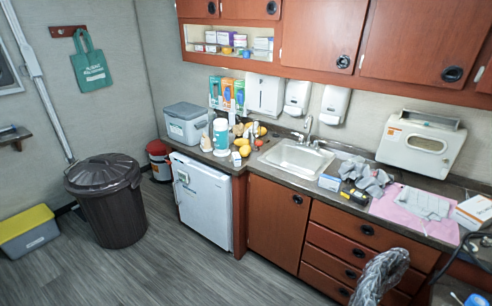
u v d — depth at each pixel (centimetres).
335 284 154.7
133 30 245.0
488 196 129.8
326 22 114.4
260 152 170.0
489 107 94.6
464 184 134.9
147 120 290.0
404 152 137.0
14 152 201.0
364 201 122.3
